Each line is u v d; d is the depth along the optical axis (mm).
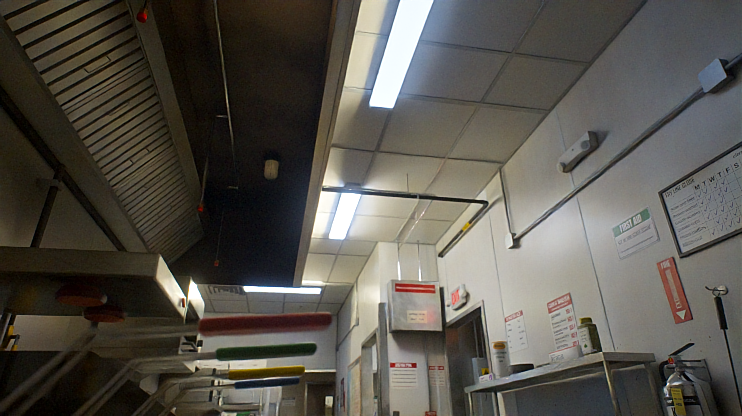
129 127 2041
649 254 2408
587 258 2884
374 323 5506
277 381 977
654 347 2339
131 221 2473
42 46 1483
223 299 7829
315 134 2543
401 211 4885
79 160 1896
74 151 1837
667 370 2256
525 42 2811
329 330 8818
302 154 2976
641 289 2445
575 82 3127
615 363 2538
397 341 5131
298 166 3106
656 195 2391
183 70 2237
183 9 1967
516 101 3304
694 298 2137
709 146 2118
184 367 2722
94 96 1771
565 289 3081
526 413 3449
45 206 1756
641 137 2484
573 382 2938
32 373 1436
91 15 1549
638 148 2535
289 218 3671
